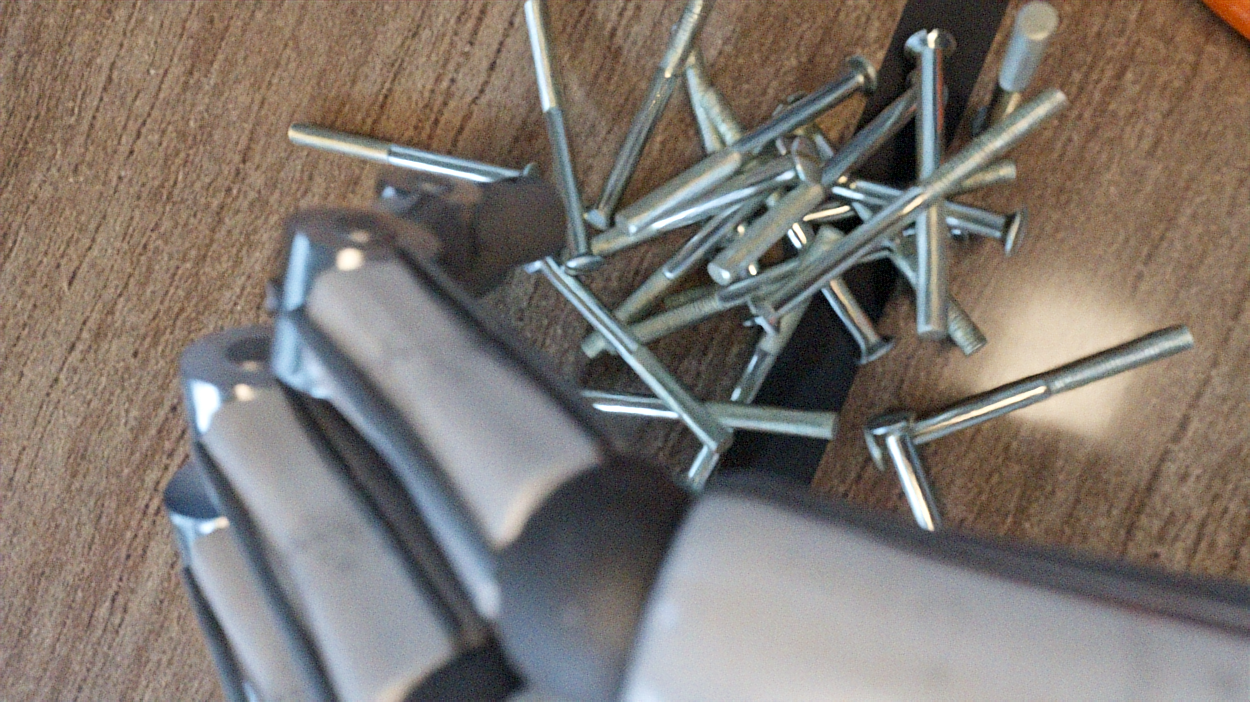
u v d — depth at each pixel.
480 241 0.120
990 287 0.205
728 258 0.179
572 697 0.056
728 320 0.218
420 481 0.066
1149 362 0.194
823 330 0.213
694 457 0.212
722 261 0.178
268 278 0.246
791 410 0.192
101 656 0.258
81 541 0.260
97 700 0.259
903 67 0.209
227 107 0.249
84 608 0.260
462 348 0.075
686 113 0.220
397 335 0.077
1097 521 0.200
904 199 0.176
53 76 0.262
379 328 0.078
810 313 0.213
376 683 0.070
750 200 0.195
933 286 0.172
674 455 0.221
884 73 0.210
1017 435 0.203
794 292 0.185
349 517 0.086
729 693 0.050
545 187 0.134
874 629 0.050
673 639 0.051
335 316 0.082
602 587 0.054
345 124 0.241
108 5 0.257
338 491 0.089
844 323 0.204
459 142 0.234
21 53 0.264
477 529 0.062
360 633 0.075
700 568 0.052
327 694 0.075
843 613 0.051
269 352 0.092
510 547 0.059
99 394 0.258
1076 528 0.201
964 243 0.198
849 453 0.212
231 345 0.109
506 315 0.231
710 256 0.211
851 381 0.211
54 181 0.262
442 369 0.073
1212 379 0.195
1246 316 0.193
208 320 0.250
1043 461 0.202
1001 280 0.204
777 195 0.199
